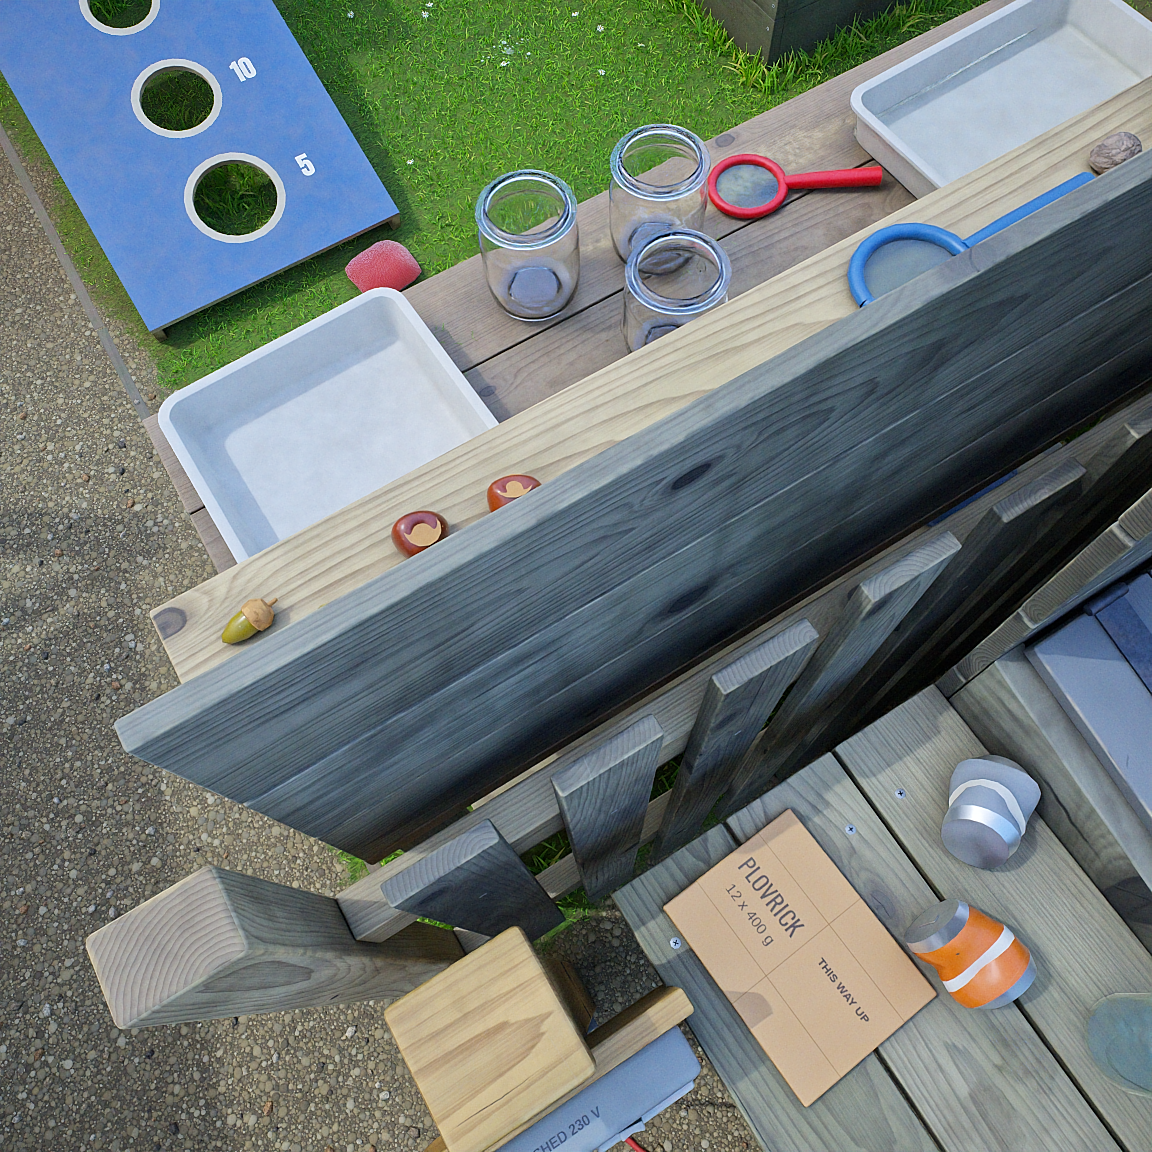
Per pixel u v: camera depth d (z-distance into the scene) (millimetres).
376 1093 1391
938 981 719
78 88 1936
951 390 621
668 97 2158
